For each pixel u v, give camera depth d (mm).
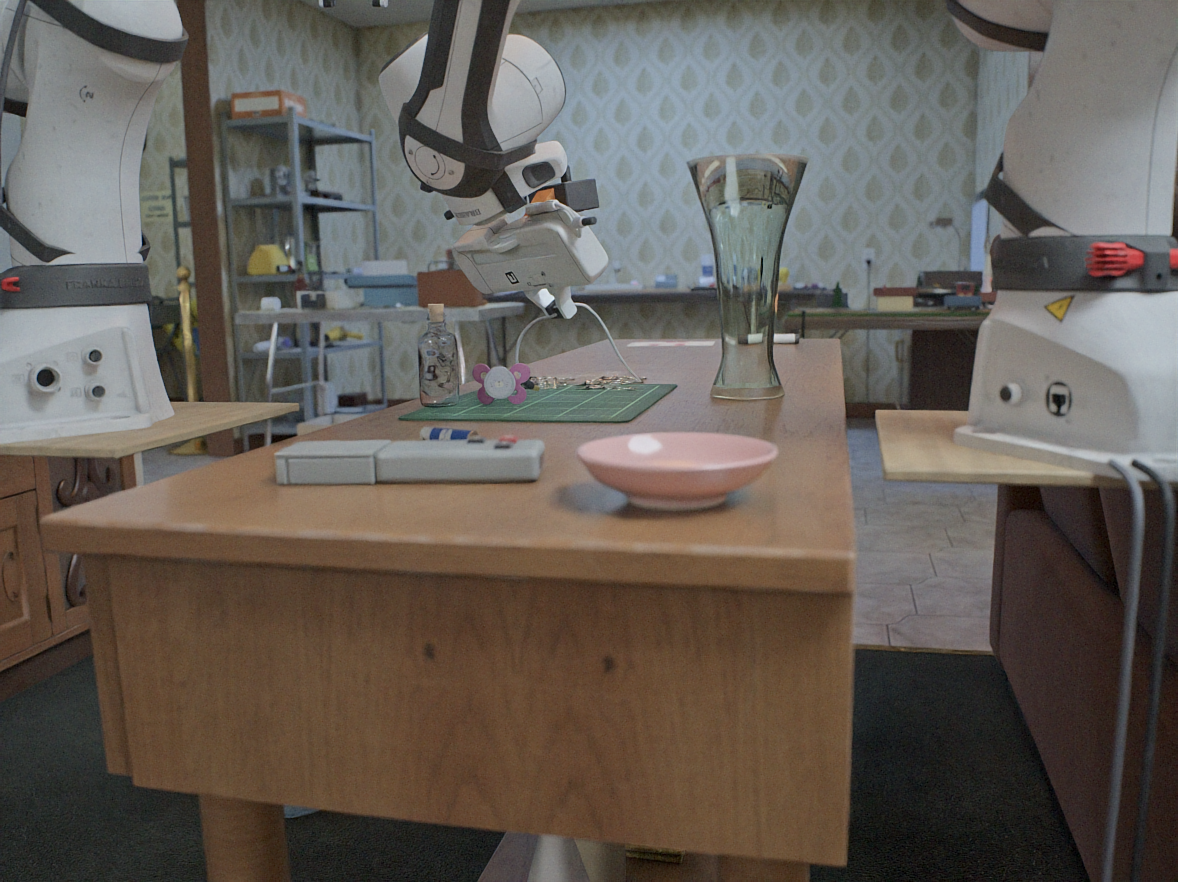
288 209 5616
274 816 644
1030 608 1761
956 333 4281
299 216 4964
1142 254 633
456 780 561
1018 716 1992
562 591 528
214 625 580
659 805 535
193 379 5303
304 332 5051
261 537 547
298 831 1631
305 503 605
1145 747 556
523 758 549
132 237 898
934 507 3764
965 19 746
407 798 570
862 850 1544
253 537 549
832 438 799
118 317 880
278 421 5402
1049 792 1695
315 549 541
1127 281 638
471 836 1611
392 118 6424
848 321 3682
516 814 556
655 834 539
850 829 1605
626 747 534
